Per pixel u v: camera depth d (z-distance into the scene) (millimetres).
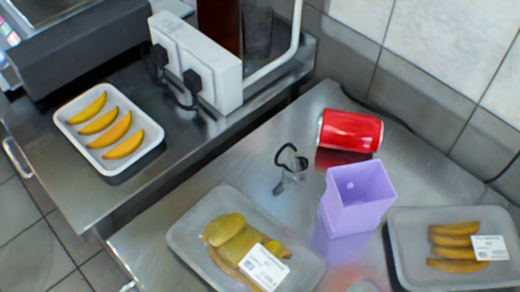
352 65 801
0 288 1398
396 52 701
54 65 770
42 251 1501
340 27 766
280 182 677
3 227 1557
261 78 863
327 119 674
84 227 639
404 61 699
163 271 578
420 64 676
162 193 849
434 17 604
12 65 731
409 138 741
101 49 832
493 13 528
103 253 1508
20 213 1601
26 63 725
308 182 678
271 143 728
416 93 719
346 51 791
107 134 740
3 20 837
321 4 768
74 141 722
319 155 713
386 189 561
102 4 847
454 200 659
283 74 872
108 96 815
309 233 620
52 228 1566
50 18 784
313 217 637
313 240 613
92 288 1422
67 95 826
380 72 756
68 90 835
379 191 577
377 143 672
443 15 590
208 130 771
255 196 660
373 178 592
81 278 1442
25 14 796
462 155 715
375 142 670
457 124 686
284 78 864
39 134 759
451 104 673
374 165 580
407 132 750
